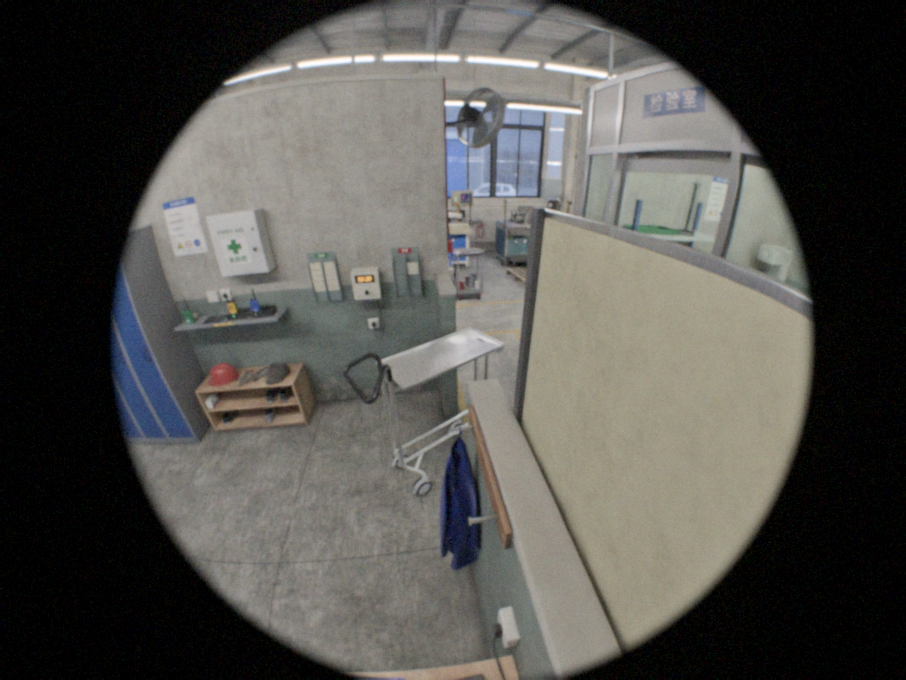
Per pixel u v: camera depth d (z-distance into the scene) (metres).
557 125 7.573
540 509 0.715
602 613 0.504
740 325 0.278
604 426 0.542
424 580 1.559
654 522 0.415
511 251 7.177
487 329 4.277
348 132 1.933
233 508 1.875
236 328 2.428
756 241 2.891
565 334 0.663
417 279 2.478
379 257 2.373
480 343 2.050
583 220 0.550
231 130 1.769
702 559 0.319
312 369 2.733
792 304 0.219
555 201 7.198
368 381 2.895
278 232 2.151
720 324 0.302
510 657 0.749
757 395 0.262
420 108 1.938
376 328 2.652
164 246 2.009
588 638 0.466
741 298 0.274
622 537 0.495
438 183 2.193
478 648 1.261
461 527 1.212
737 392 0.285
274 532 1.757
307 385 2.728
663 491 0.398
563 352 0.680
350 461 2.290
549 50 6.336
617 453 0.507
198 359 2.487
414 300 2.590
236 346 2.500
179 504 1.830
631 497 0.471
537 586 0.561
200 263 2.133
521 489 0.766
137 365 1.949
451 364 1.823
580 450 0.636
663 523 0.397
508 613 0.738
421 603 1.452
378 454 2.354
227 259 2.029
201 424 2.432
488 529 1.014
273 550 1.654
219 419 2.553
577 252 0.584
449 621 1.376
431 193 2.218
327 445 2.427
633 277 0.436
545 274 0.736
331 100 1.819
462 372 3.342
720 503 0.303
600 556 0.567
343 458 2.314
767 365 0.250
